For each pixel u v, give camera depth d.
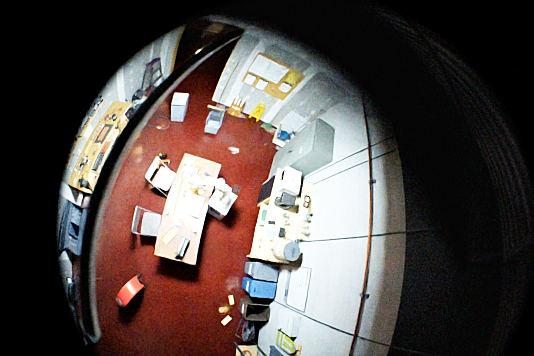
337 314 2.054
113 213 2.037
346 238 2.278
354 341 1.654
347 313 1.936
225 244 3.526
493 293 0.650
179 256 2.352
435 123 0.074
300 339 2.448
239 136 3.878
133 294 1.761
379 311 1.604
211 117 3.071
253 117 4.136
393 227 1.753
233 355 3.210
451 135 1.196
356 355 1.604
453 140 0.091
